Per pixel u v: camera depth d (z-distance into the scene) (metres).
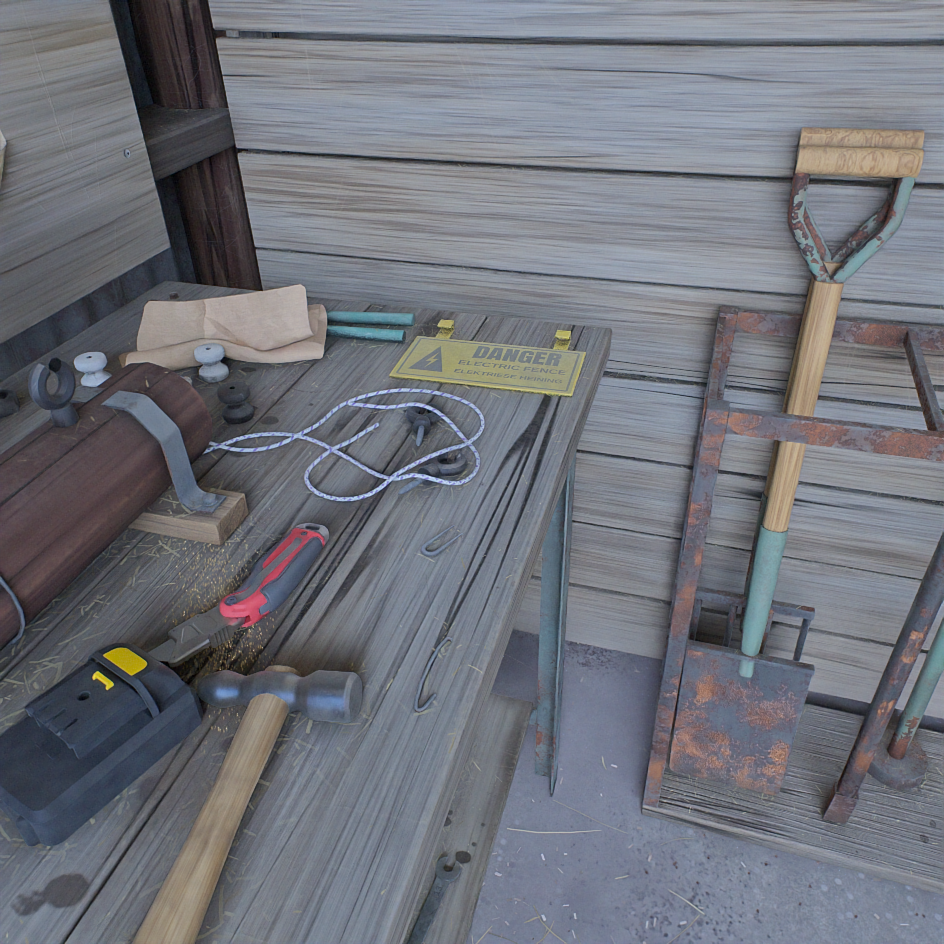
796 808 1.358
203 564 0.635
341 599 0.599
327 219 1.278
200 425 0.673
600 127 1.087
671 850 1.334
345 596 0.601
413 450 0.760
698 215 1.113
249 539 0.658
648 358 1.251
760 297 1.150
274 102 1.198
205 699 0.512
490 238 1.217
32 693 0.535
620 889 1.284
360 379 0.877
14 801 0.443
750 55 0.994
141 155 1.032
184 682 0.510
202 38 1.195
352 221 1.267
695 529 1.024
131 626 0.582
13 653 0.564
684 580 1.075
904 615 1.379
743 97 1.020
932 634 1.384
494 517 0.675
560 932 1.233
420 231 1.243
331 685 0.495
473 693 0.526
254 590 0.578
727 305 1.170
